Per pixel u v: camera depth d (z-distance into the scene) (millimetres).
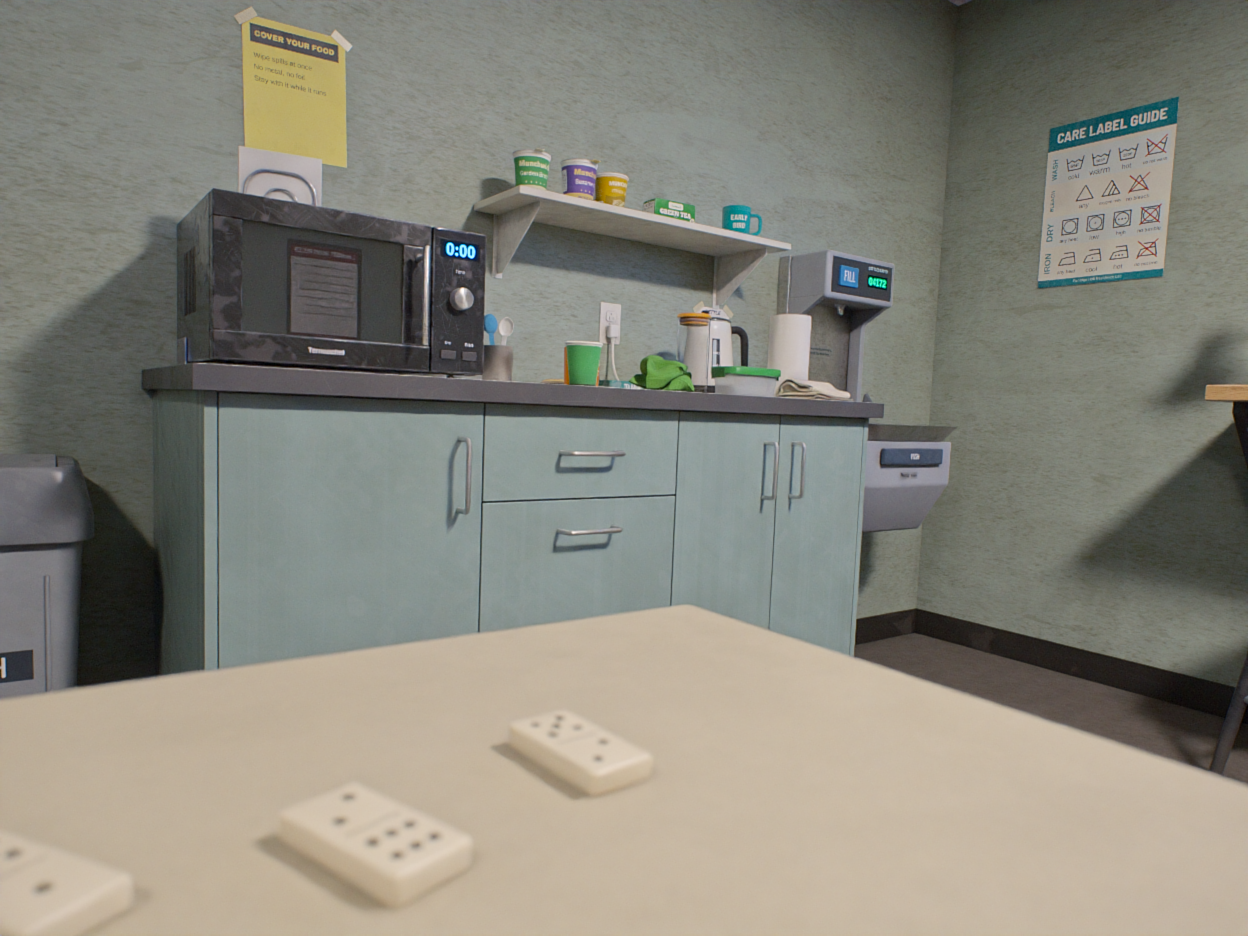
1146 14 2644
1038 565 2955
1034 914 197
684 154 2460
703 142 2499
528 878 204
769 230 2692
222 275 1352
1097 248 2772
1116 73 2719
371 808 219
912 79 3050
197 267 1456
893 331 3117
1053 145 2883
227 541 1267
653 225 2171
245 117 1760
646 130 2372
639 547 1740
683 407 1738
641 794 251
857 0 2839
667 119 2412
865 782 265
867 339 3032
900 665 2908
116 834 216
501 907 191
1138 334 2678
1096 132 2768
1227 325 2481
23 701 305
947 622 3246
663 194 2428
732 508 1889
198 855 208
